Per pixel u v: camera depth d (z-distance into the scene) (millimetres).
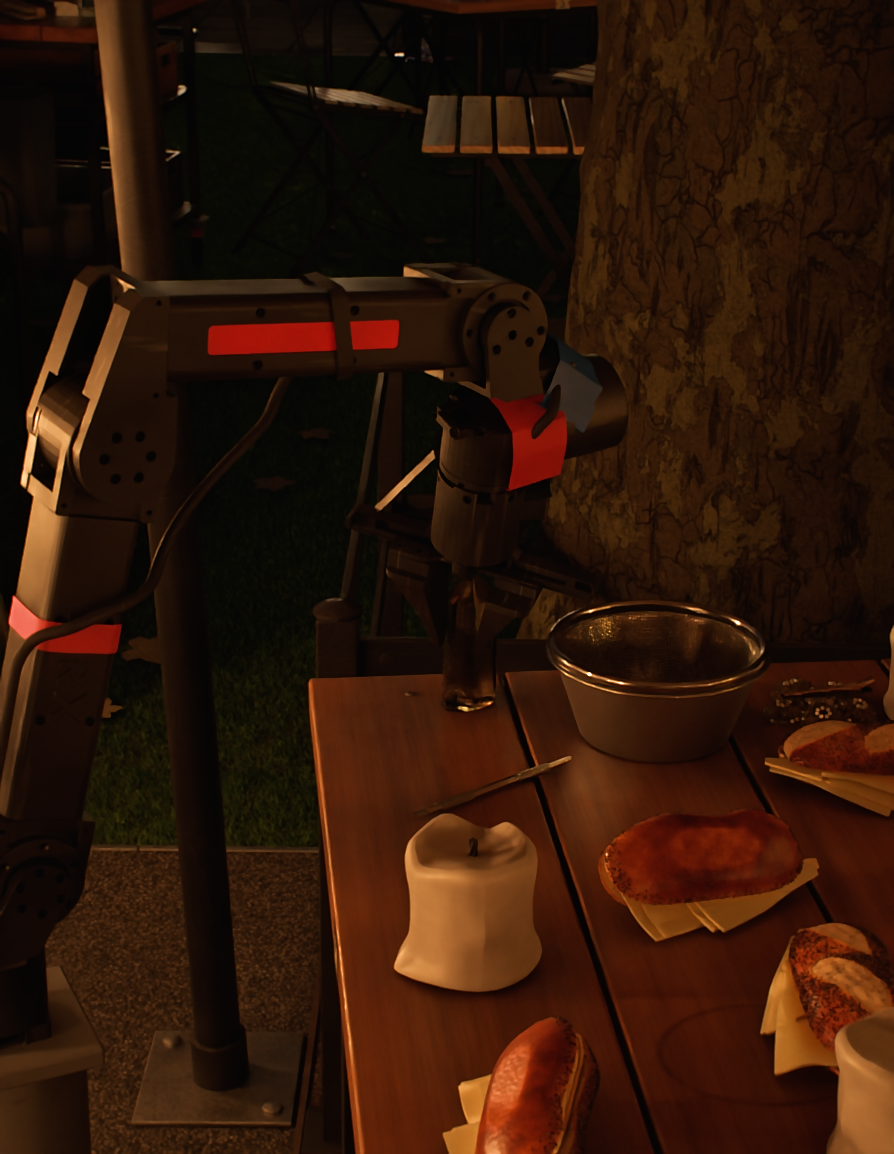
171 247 1905
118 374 1124
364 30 11401
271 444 4472
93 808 2908
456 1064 1047
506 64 10217
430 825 1129
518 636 2532
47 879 1207
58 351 1178
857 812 1308
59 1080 1247
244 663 3384
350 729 1409
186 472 1988
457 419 1293
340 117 8640
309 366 1199
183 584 2027
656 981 1122
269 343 1183
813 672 1511
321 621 1956
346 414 4688
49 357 1186
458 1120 1004
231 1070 2259
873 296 2170
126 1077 2299
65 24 4953
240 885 2691
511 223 6708
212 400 4782
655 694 1323
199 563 2034
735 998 1107
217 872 2167
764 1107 1019
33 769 1194
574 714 1397
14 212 3510
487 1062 1049
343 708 1441
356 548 2212
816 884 1223
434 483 4254
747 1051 1062
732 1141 993
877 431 2204
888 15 2099
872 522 2235
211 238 6399
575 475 2426
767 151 2172
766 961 1142
